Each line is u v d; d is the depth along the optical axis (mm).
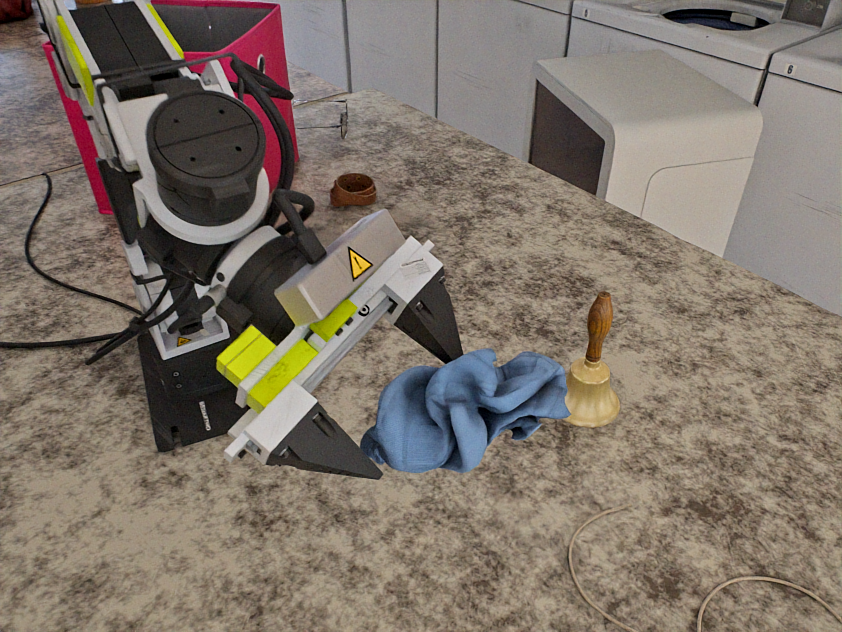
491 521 680
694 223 1705
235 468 734
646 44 2065
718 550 654
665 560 646
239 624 599
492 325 922
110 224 1137
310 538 667
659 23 2006
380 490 711
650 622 599
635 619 601
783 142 1853
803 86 1757
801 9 1963
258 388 416
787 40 1860
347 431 775
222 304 432
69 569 642
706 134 1556
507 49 2527
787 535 666
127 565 645
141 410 803
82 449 757
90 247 1081
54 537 669
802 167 1839
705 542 660
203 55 955
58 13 547
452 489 711
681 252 1060
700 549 655
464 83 2790
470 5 2589
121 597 620
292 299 376
